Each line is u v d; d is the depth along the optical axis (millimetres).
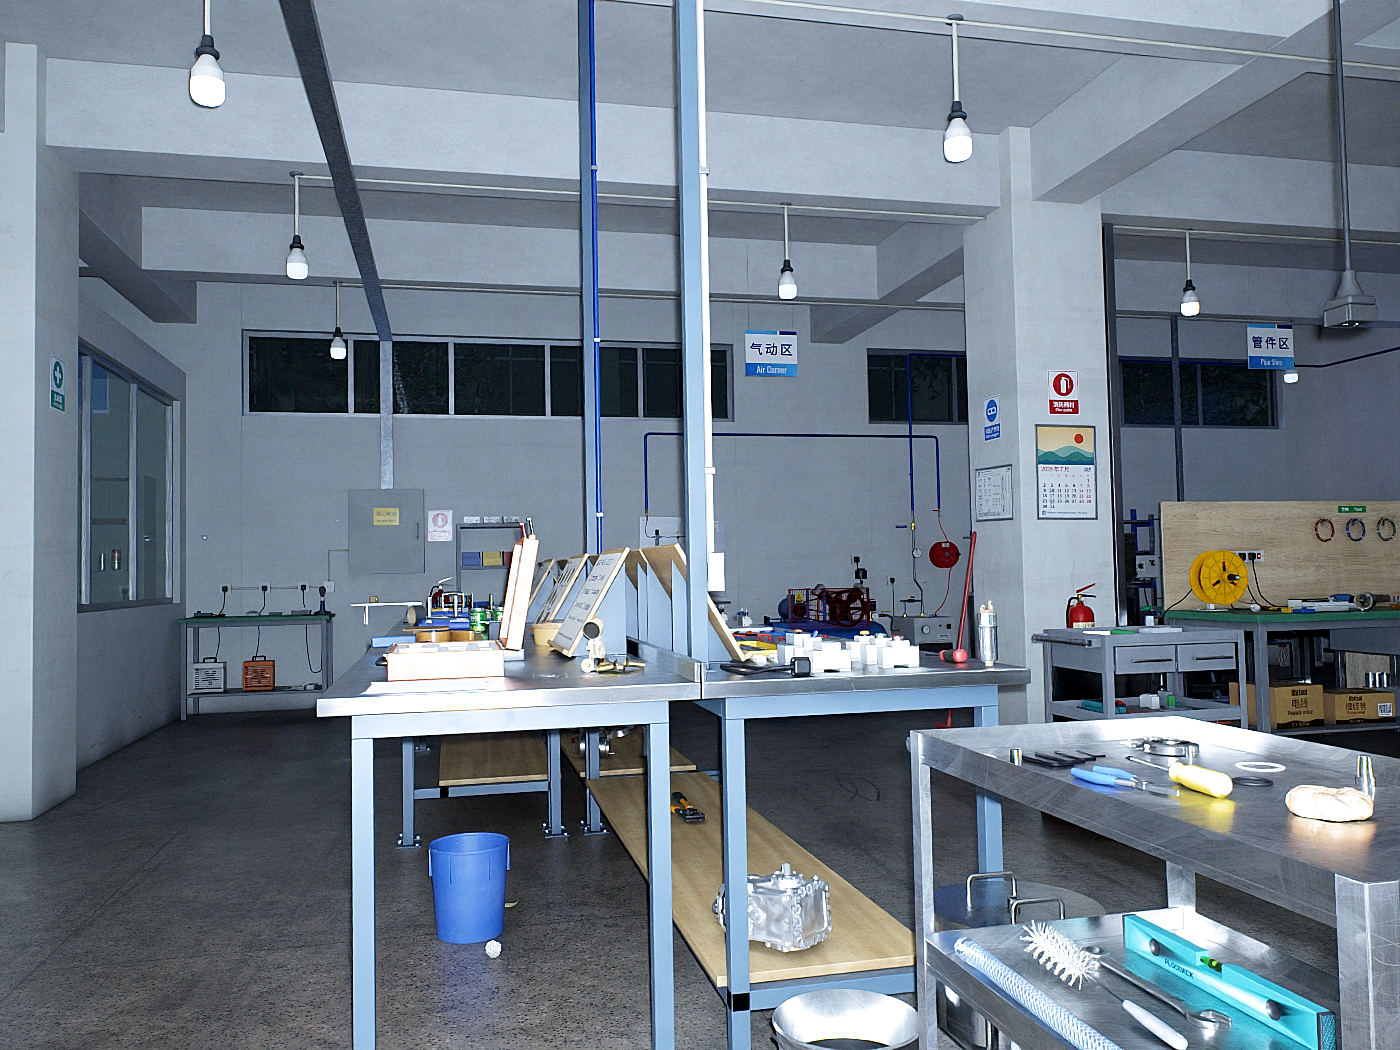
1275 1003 1409
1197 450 10817
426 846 4255
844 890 2837
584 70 4300
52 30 4878
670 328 9629
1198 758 1594
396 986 2811
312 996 2754
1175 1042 1334
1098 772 1475
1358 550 6392
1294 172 6721
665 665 2489
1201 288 9040
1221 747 1684
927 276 7714
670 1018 2187
